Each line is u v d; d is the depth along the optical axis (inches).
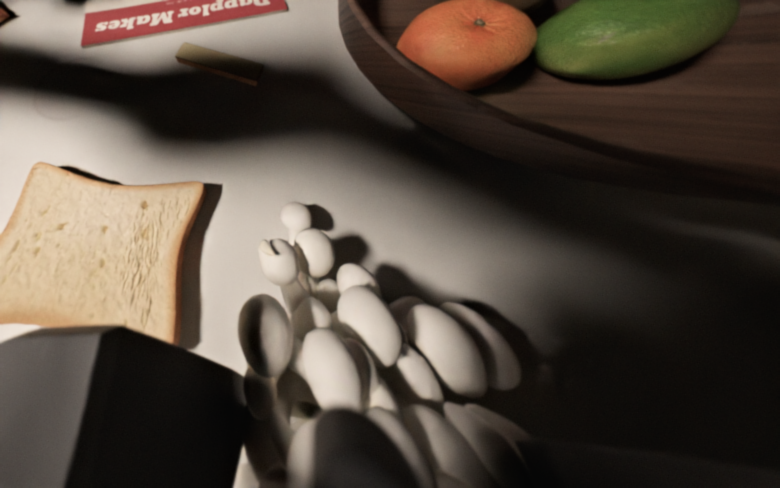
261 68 8.36
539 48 7.23
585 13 6.76
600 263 5.84
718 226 6.16
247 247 6.15
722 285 5.74
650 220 6.19
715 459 4.87
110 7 10.79
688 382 5.18
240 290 5.77
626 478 2.28
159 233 5.92
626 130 6.39
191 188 6.36
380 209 6.39
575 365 5.19
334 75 8.48
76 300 5.45
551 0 8.68
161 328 5.11
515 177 6.63
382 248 6.00
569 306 5.53
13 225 6.27
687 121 6.37
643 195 6.41
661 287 5.70
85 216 6.22
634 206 6.31
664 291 5.67
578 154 4.42
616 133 6.35
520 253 5.91
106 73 9.19
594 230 6.10
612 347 5.31
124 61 9.43
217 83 8.64
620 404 5.03
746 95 6.51
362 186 6.68
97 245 5.90
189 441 2.76
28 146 7.93
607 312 5.51
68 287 5.56
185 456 2.69
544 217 6.22
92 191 6.51
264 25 9.88
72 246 5.94
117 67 9.30
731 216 6.24
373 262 5.88
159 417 2.51
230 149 7.41
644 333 5.40
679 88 6.86
